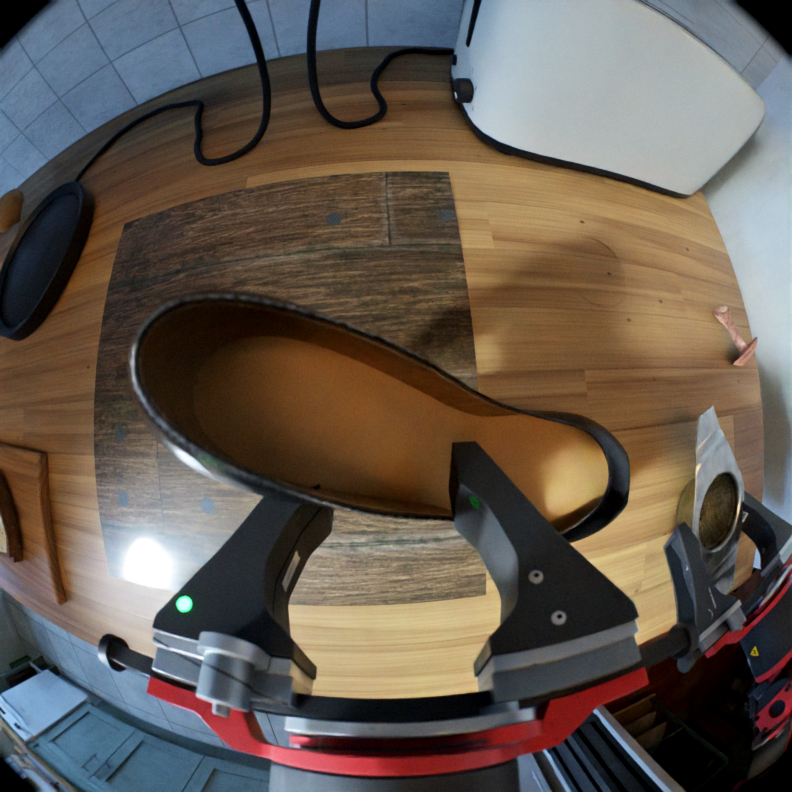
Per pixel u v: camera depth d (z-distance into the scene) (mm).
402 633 195
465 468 119
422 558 200
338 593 196
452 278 219
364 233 221
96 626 185
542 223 227
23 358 209
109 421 204
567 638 66
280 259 218
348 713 61
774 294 263
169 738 855
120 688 942
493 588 199
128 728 750
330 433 119
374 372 125
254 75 247
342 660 192
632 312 221
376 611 197
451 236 222
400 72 247
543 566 85
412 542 201
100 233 223
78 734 479
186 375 96
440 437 151
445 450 156
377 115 229
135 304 214
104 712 772
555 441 185
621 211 232
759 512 157
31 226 210
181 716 948
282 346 113
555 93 152
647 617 196
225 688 51
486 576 200
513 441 185
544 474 182
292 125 235
